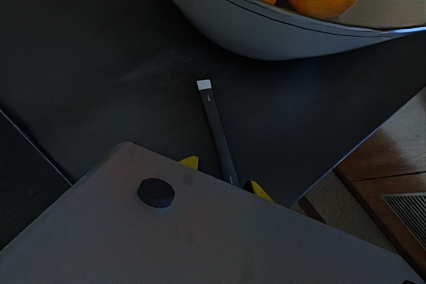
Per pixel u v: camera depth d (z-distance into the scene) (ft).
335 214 3.629
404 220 2.992
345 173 3.417
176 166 0.177
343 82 0.836
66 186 0.582
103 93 0.694
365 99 0.833
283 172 0.719
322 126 0.779
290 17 0.368
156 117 0.700
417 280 0.186
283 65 0.815
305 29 0.399
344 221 3.624
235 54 0.796
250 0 0.360
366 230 3.643
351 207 3.698
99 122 0.671
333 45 0.476
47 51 0.699
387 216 3.222
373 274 0.164
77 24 0.735
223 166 0.674
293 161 0.733
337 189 3.736
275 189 0.702
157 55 0.751
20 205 0.557
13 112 0.643
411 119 2.210
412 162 2.455
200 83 0.730
